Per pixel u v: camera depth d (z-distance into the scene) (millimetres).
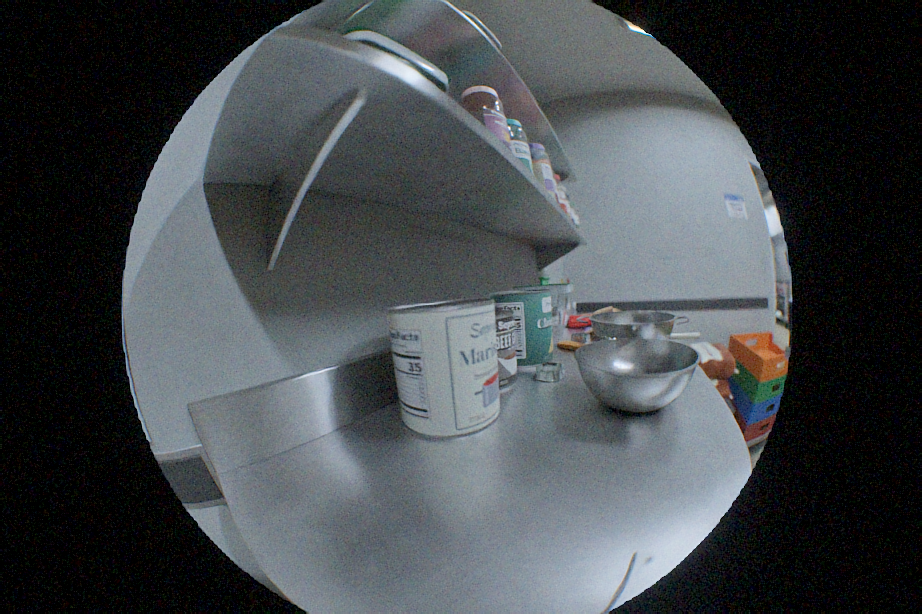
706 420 211
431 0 188
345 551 130
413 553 138
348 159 271
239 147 162
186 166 148
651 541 92
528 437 304
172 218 151
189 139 130
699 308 1271
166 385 146
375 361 422
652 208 1397
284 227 241
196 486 133
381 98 170
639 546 94
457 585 104
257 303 277
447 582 108
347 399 370
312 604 52
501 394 456
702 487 112
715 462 131
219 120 102
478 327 327
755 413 541
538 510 177
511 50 1064
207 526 102
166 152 89
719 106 558
